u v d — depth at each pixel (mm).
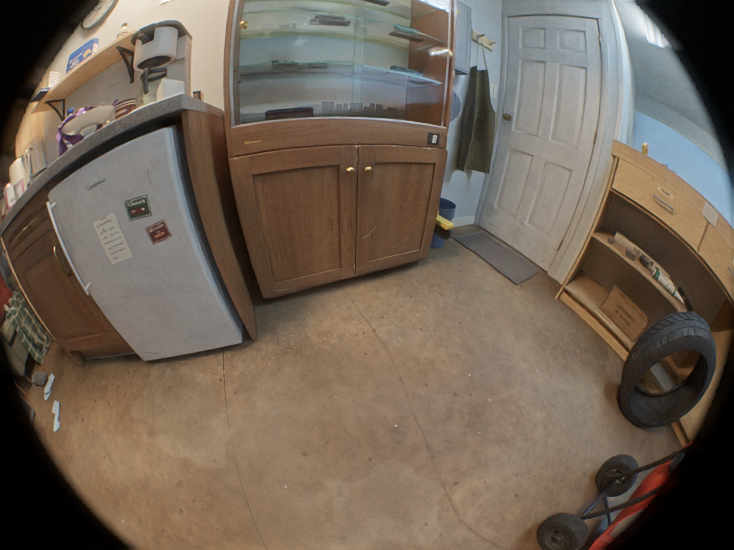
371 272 1242
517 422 545
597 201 841
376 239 1046
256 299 1030
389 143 810
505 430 530
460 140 1360
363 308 1030
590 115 678
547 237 1273
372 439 551
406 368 776
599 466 243
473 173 1589
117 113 296
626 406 351
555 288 1174
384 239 1067
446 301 1083
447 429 569
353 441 543
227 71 423
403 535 274
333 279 1058
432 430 571
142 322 505
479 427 559
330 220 887
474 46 932
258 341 830
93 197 256
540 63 801
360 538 268
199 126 431
